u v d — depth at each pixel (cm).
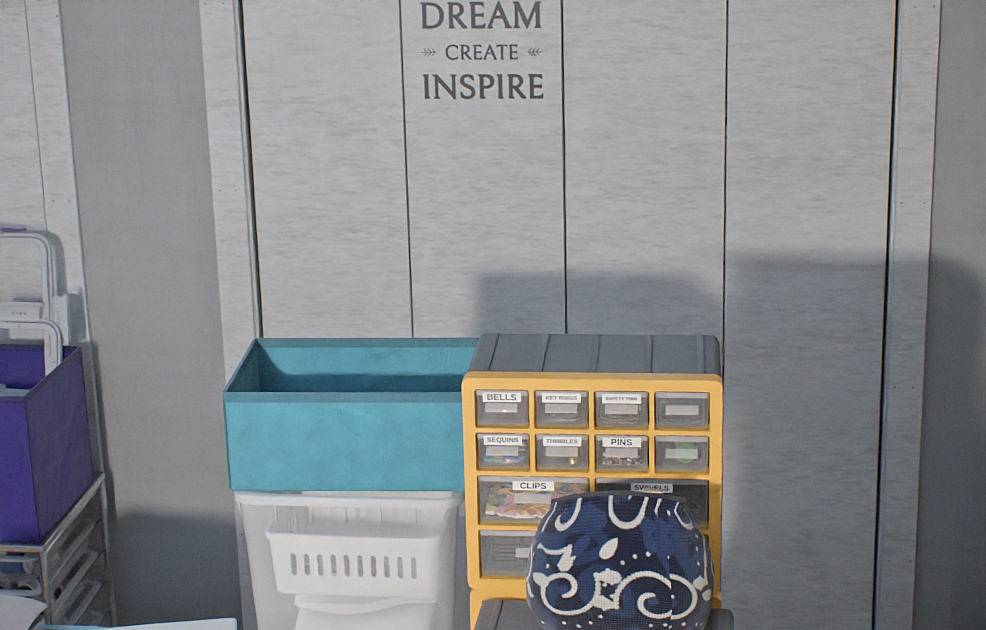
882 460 356.0
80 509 357.0
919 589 362.8
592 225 350.8
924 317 345.3
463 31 343.1
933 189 339.6
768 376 355.2
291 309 363.4
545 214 351.4
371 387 235.6
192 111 352.9
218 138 352.2
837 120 339.3
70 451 352.1
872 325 349.7
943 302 345.5
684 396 204.5
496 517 207.0
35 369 358.8
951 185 339.0
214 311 364.2
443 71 345.8
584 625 191.4
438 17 342.9
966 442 352.9
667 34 338.6
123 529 380.8
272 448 217.7
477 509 204.8
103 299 366.4
